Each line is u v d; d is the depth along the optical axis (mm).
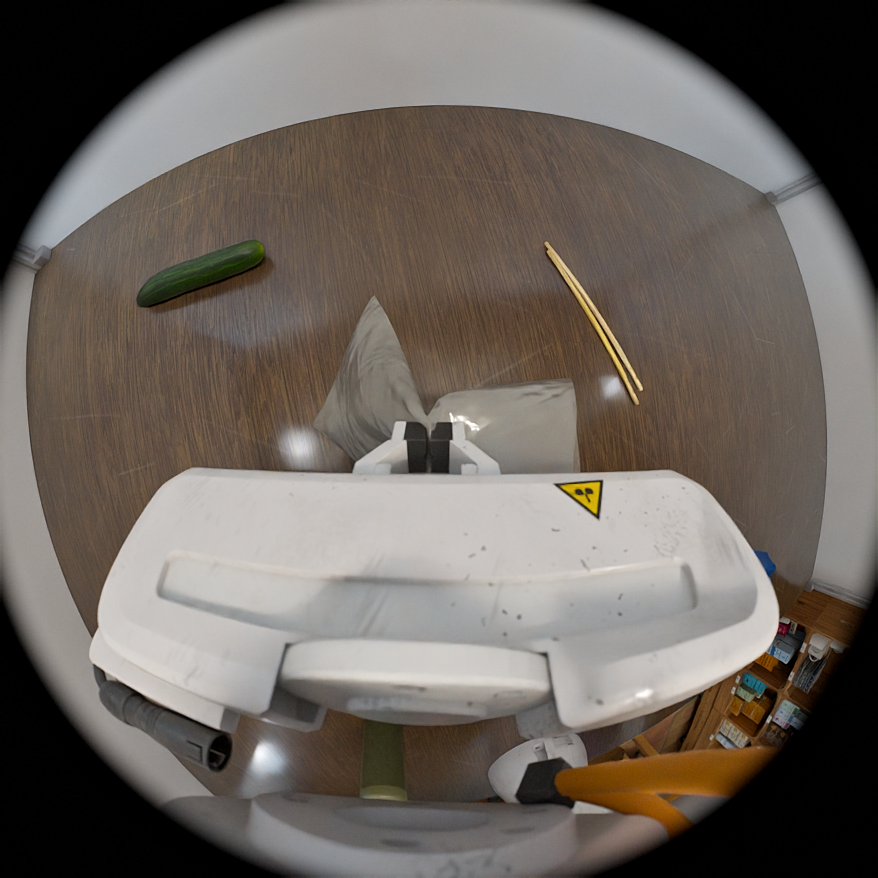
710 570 61
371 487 92
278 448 332
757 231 434
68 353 273
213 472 97
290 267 322
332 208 323
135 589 55
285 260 321
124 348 293
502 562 71
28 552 217
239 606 61
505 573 69
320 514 83
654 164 383
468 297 352
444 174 339
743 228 424
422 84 281
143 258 287
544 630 59
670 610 58
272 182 309
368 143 322
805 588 542
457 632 59
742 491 437
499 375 361
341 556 72
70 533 285
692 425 407
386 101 305
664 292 390
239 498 87
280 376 329
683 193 394
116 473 300
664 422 398
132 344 295
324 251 326
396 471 129
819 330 473
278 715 51
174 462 314
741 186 427
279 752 347
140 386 301
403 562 72
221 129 256
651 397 392
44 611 211
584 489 90
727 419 420
